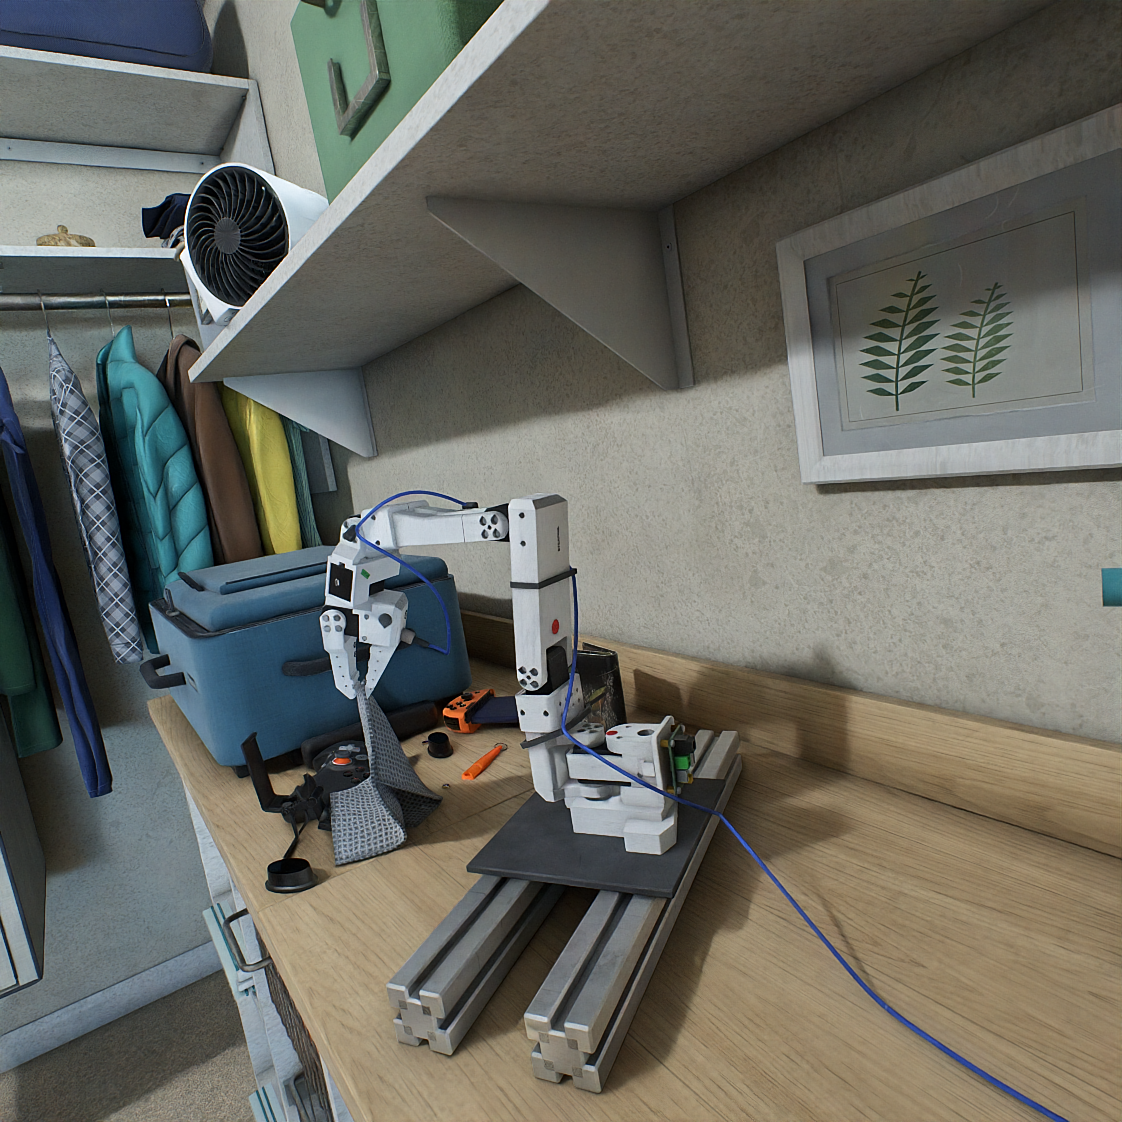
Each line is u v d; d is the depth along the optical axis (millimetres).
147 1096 1610
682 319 760
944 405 553
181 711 1252
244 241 984
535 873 525
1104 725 521
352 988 504
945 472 555
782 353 674
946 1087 367
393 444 1449
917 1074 376
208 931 1998
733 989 451
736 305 705
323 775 780
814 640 713
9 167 1688
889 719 643
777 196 644
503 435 1103
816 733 713
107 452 1685
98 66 1474
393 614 635
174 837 1941
